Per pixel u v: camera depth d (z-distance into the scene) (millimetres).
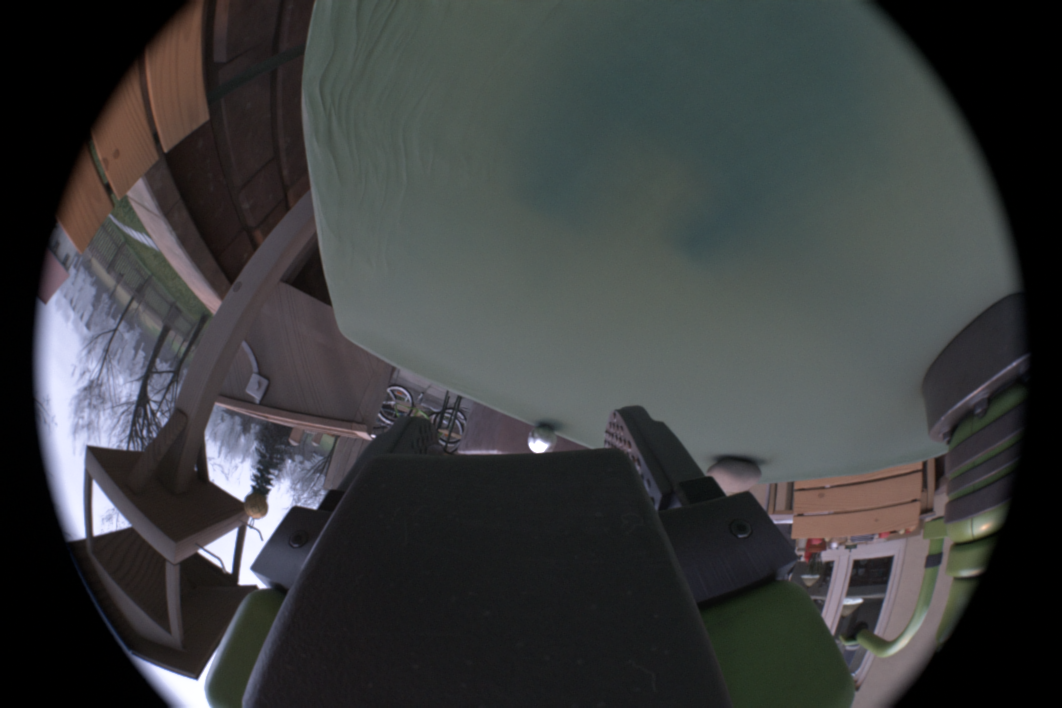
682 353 202
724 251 118
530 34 59
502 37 61
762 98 53
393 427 90
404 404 3793
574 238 142
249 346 643
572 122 89
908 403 134
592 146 96
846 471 323
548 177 114
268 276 417
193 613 164
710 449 390
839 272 94
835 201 69
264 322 681
